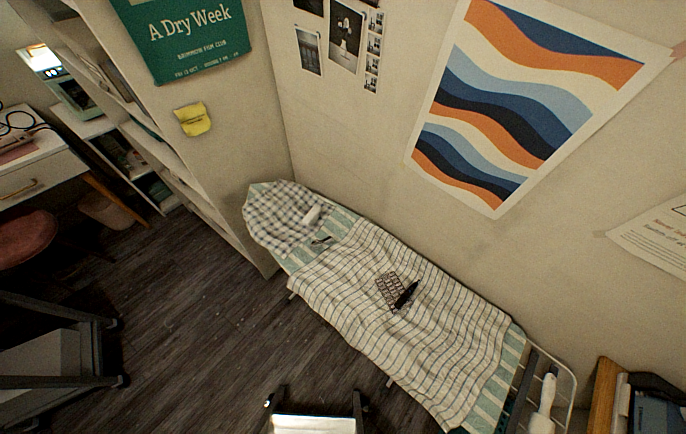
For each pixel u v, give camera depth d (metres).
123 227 1.707
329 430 1.042
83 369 1.125
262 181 1.062
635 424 0.601
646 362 0.651
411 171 0.722
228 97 0.737
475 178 0.603
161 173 1.497
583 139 0.420
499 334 0.760
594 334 0.698
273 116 0.911
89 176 1.298
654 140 0.374
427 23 0.456
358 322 0.733
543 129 0.448
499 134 0.501
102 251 1.633
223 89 0.712
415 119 0.602
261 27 0.699
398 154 0.710
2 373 1.012
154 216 1.804
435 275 0.839
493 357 0.724
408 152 0.672
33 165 1.085
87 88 1.067
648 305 0.547
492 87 0.454
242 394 1.310
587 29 0.341
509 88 0.440
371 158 0.793
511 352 0.738
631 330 0.615
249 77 0.754
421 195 0.762
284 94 0.853
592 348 0.739
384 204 0.914
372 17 0.506
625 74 0.345
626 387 0.652
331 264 0.827
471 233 0.736
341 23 0.556
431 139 0.606
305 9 0.588
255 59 0.737
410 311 0.771
